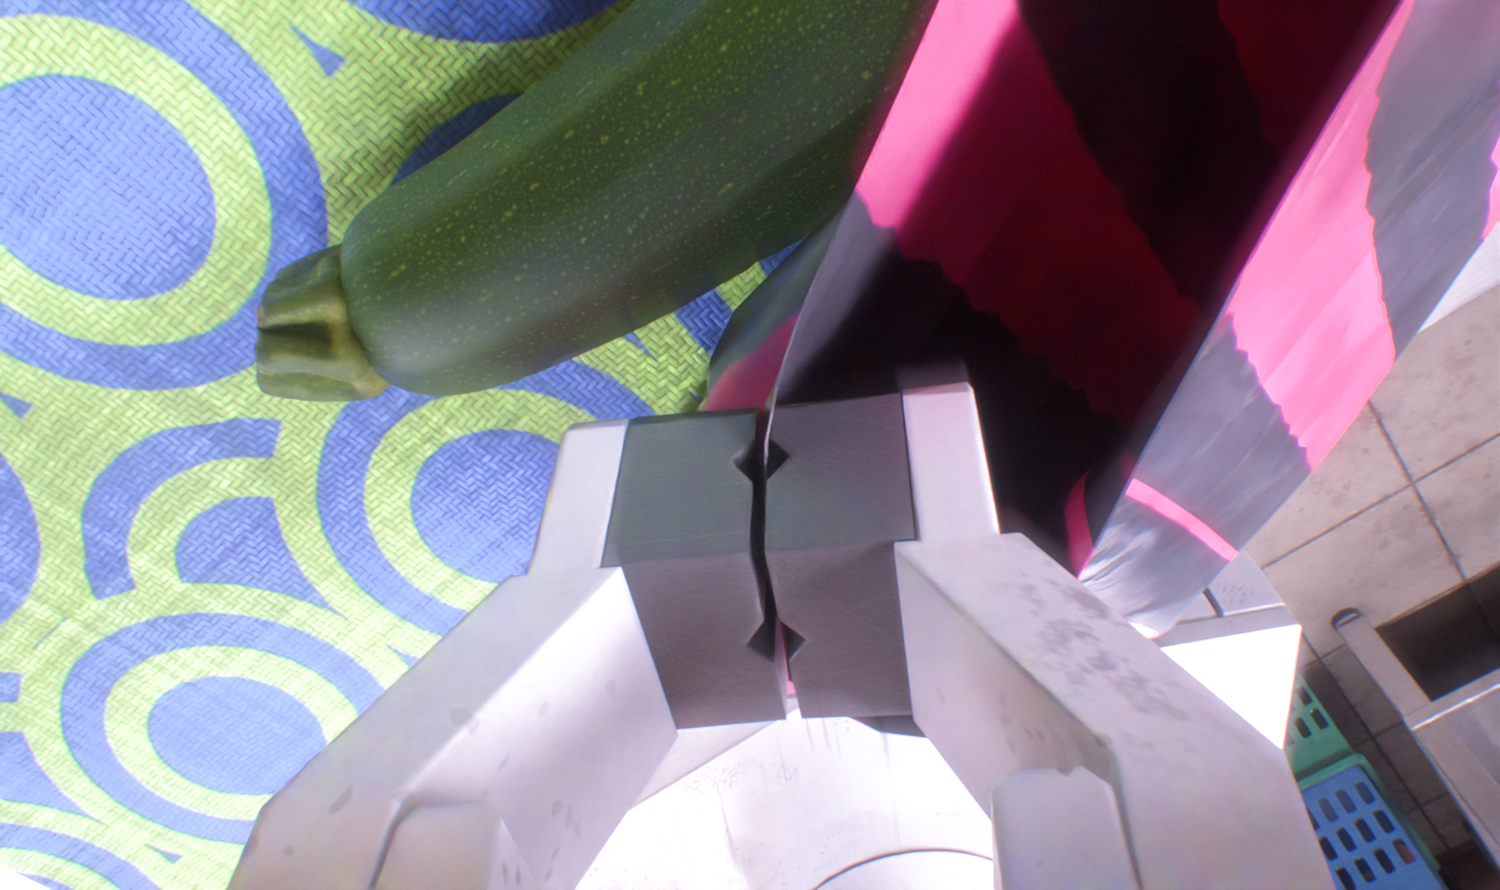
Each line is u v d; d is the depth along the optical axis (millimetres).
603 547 72
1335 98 142
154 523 213
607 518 74
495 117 158
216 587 222
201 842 263
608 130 144
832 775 564
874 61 133
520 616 68
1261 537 1346
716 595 72
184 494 210
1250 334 114
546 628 66
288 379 169
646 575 71
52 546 214
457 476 212
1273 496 174
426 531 219
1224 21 118
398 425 205
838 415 78
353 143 177
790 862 599
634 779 77
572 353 166
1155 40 111
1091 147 115
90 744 243
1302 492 1313
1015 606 62
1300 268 112
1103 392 164
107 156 175
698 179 143
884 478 72
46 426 200
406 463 210
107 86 169
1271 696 556
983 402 135
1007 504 166
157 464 206
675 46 139
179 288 188
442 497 215
